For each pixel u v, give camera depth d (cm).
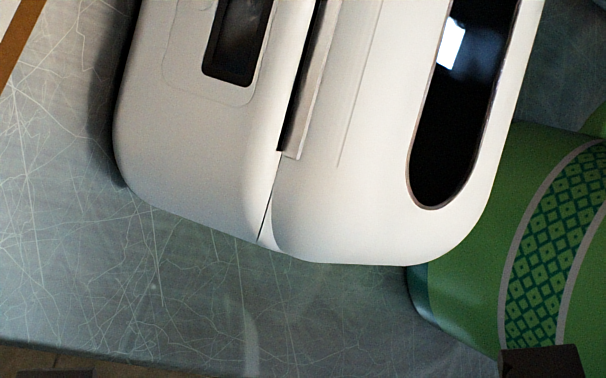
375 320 50.4
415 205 38.4
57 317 39.6
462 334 50.1
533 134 49.7
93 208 39.4
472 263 48.1
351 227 37.0
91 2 37.3
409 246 39.2
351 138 36.4
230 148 36.7
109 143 39.2
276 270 45.7
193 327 43.7
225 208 37.4
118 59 38.5
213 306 44.1
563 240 45.9
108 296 40.8
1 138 36.5
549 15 52.7
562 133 49.7
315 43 36.3
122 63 38.7
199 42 37.0
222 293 44.2
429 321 51.7
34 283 38.7
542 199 47.0
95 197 39.4
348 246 37.4
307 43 37.6
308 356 48.2
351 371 50.2
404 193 37.9
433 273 49.5
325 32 36.1
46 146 37.6
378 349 51.0
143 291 41.7
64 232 38.9
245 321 45.4
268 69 36.2
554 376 27.5
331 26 36.0
